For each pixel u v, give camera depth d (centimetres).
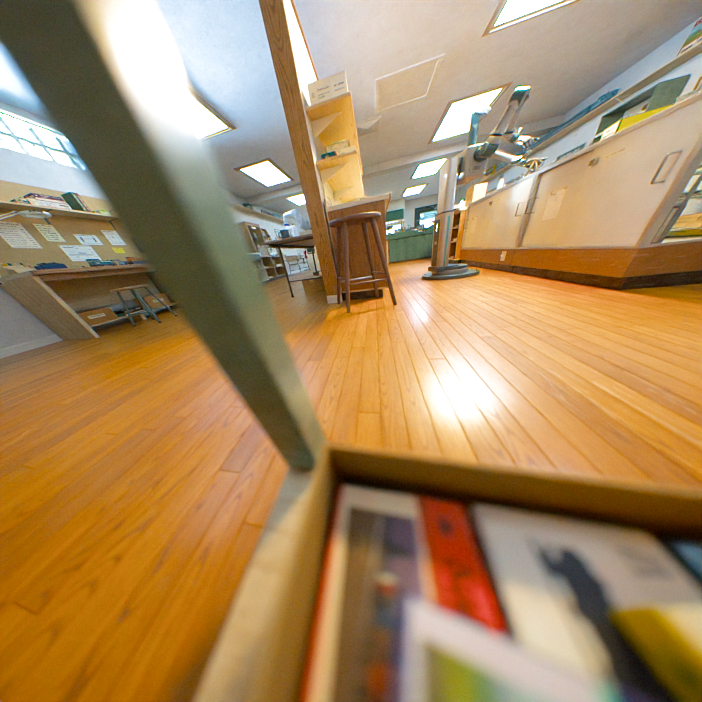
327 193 167.2
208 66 183.6
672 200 87.5
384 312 135.9
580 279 131.0
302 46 127.0
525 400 50.0
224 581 28.3
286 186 497.6
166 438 55.8
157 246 10.8
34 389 100.9
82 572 31.4
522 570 11.1
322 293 246.2
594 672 8.3
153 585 28.9
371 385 64.5
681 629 7.2
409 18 170.1
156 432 58.7
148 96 8.2
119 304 258.5
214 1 140.6
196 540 33.1
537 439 40.5
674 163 85.2
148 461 49.4
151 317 245.8
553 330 80.2
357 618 10.4
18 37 7.0
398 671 7.3
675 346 60.6
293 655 9.5
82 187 233.5
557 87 287.3
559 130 356.6
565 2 175.6
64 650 24.7
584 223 123.1
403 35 183.1
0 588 31.1
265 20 100.5
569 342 70.8
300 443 21.5
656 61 245.8
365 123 298.6
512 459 37.7
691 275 101.3
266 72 197.8
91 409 75.6
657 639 7.9
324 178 148.1
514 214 182.6
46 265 170.3
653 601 9.6
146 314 286.5
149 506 39.3
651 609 7.8
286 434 20.9
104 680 22.4
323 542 14.0
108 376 102.6
